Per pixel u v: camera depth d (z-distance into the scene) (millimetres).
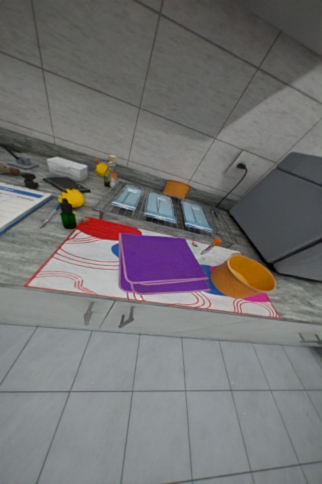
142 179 692
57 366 734
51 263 267
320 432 843
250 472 662
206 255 429
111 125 540
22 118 535
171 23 367
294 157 497
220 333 724
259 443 738
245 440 732
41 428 591
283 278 459
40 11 361
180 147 589
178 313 389
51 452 559
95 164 645
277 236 460
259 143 566
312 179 419
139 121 527
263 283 338
